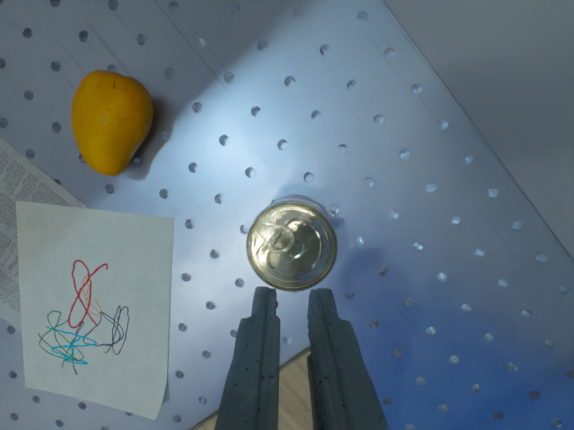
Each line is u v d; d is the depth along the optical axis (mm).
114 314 320
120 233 305
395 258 288
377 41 259
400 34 257
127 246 306
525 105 202
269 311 103
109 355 329
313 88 269
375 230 285
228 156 285
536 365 294
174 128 285
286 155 280
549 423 302
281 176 284
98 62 280
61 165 299
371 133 271
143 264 308
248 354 82
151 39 273
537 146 217
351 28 259
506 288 284
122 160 259
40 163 301
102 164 249
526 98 197
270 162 283
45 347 333
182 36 271
